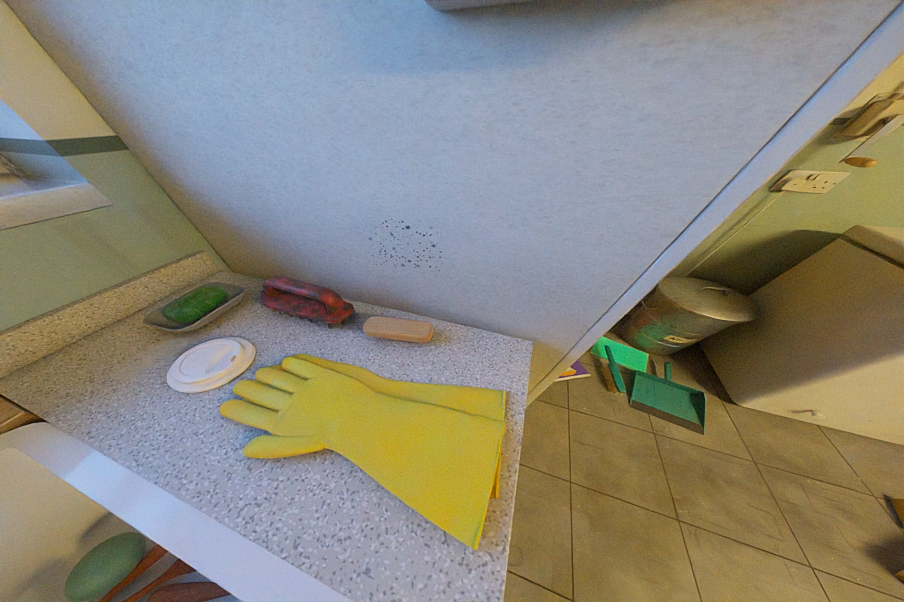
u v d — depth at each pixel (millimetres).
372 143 246
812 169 864
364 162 264
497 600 177
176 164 360
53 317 345
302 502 220
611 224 231
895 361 707
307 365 319
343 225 343
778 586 680
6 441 269
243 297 445
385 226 321
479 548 197
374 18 179
